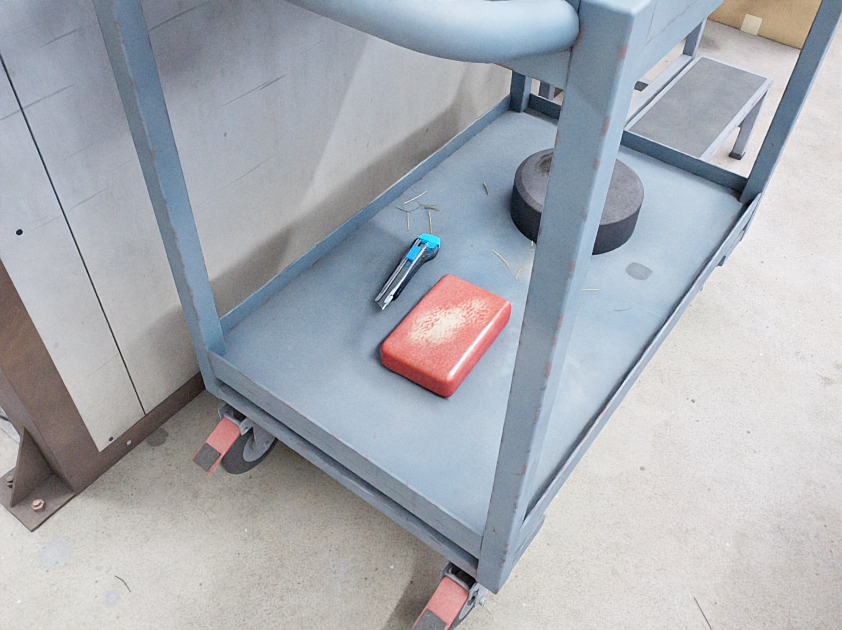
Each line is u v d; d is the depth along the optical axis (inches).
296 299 42.35
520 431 25.19
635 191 45.63
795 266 59.26
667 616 40.20
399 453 35.65
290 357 39.48
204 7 35.73
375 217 47.38
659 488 45.46
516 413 24.72
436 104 57.30
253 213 45.57
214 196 42.15
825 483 45.99
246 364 39.08
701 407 49.67
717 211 48.66
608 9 14.78
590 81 15.94
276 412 37.44
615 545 42.88
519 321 41.64
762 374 51.71
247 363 39.13
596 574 41.68
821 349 53.40
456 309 39.69
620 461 46.68
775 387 50.97
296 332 40.67
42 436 39.76
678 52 82.34
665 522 43.94
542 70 16.60
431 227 46.87
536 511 32.68
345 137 49.70
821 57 41.42
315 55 43.64
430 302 39.99
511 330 41.16
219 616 39.60
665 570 41.94
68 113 32.46
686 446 47.56
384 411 37.28
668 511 44.43
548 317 21.06
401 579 41.21
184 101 37.33
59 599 40.00
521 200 45.47
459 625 39.60
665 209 48.66
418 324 38.90
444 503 33.93
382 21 13.05
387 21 12.98
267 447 43.90
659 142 56.60
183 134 38.25
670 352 52.86
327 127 47.64
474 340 38.28
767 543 43.20
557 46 15.04
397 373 38.61
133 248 39.01
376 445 35.92
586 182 17.54
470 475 34.94
